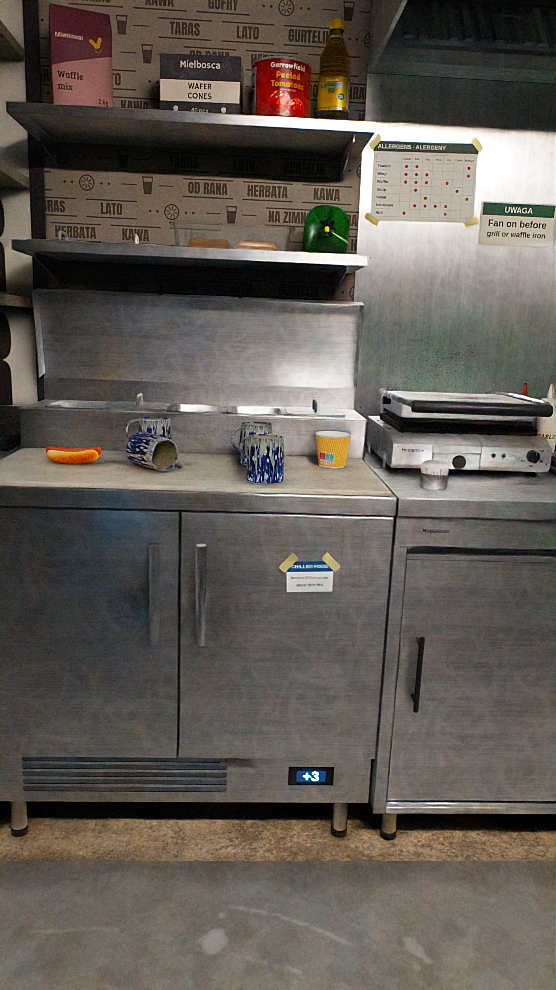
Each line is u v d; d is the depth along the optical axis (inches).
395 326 83.73
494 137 79.50
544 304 83.94
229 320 80.93
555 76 76.21
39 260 72.61
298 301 78.82
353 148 75.34
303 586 61.66
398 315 83.46
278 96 70.28
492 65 74.32
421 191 80.37
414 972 56.45
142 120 68.09
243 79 74.66
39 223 79.33
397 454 69.66
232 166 79.11
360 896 63.84
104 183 78.91
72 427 74.57
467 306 83.58
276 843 70.18
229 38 76.21
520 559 62.58
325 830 72.28
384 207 80.58
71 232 79.92
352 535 60.88
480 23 75.15
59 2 74.71
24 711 63.23
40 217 79.19
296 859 68.16
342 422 75.75
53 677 62.61
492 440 70.84
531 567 63.05
